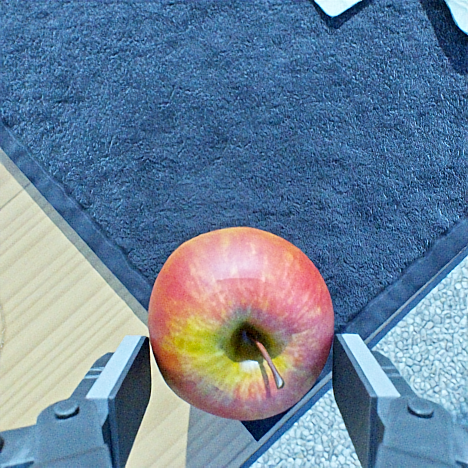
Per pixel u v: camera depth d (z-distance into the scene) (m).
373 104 0.181
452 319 0.879
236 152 0.181
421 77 0.182
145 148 0.184
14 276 0.183
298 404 0.169
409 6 0.187
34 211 0.187
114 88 0.189
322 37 0.187
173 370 0.114
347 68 0.184
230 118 0.184
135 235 0.179
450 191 0.174
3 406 0.175
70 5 0.196
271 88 0.185
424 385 0.863
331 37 0.187
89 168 0.184
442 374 0.864
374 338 0.171
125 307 0.179
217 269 0.113
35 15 0.196
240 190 0.179
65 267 0.182
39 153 0.186
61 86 0.190
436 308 0.884
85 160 0.185
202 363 0.110
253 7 0.191
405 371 0.869
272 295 0.110
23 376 0.177
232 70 0.187
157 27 0.192
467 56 0.182
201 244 0.123
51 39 0.194
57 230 0.185
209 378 0.111
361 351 0.114
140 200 0.181
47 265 0.183
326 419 0.864
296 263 0.118
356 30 0.186
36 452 0.075
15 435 0.088
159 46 0.190
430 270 0.170
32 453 0.082
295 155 0.180
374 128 0.180
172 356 0.113
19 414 0.175
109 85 0.189
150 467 0.169
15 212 0.187
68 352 0.177
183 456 0.169
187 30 0.191
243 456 0.168
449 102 0.179
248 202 0.178
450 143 0.177
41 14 0.196
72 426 0.082
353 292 0.170
